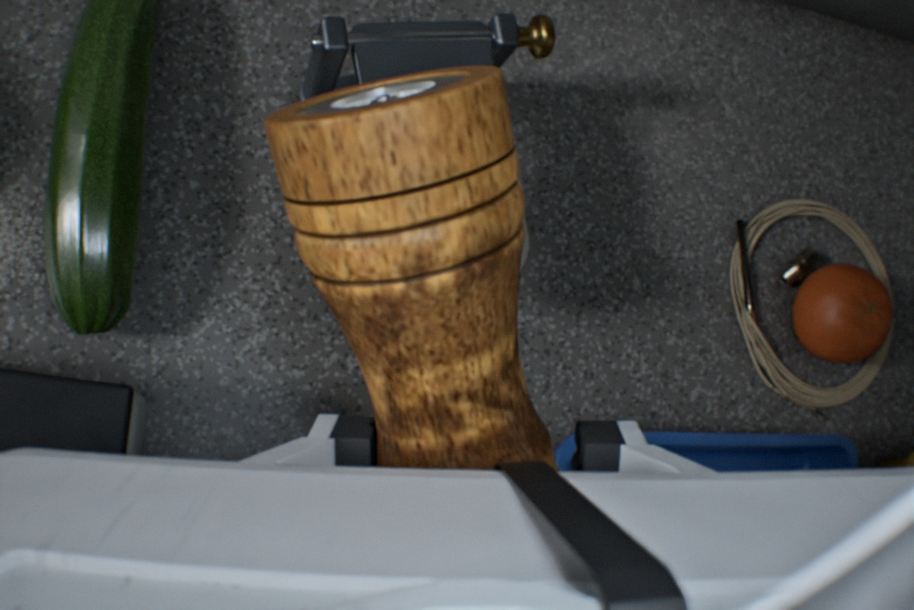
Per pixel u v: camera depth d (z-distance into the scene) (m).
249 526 0.122
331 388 0.410
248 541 0.118
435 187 0.139
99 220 0.347
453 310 0.150
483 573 0.111
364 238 0.142
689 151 0.496
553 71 0.477
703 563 0.113
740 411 0.477
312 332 0.412
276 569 0.111
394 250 0.141
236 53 0.423
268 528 0.122
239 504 0.129
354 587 0.110
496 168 0.146
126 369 0.382
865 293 0.455
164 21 0.415
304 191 0.143
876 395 0.511
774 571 0.110
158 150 0.403
